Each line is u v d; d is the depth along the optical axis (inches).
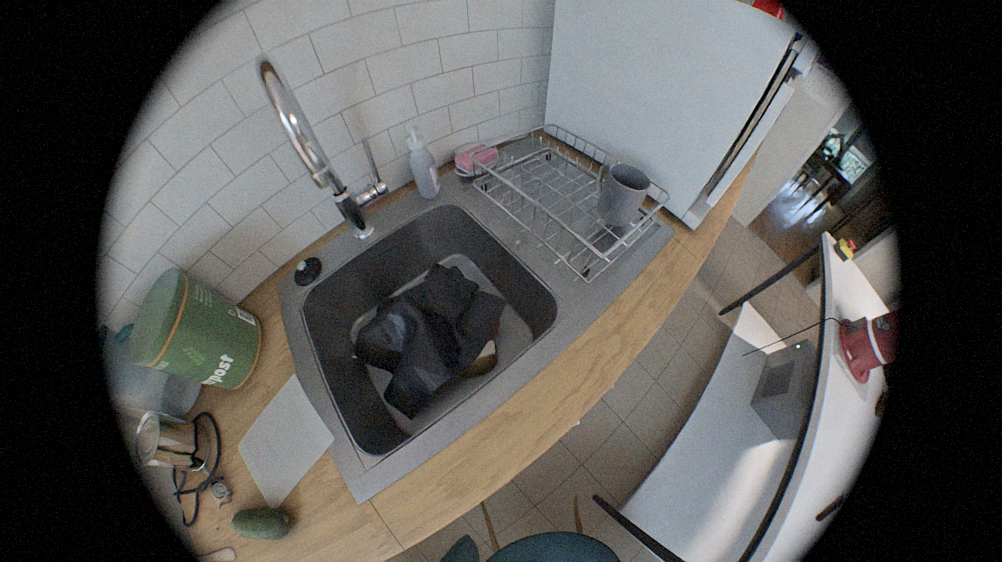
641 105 14.71
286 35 6.96
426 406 18.45
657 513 26.15
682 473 28.74
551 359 13.60
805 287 53.60
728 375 35.68
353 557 8.09
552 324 14.70
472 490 10.45
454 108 18.61
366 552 8.35
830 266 17.75
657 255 17.04
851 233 71.85
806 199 82.40
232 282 14.48
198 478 8.43
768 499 22.54
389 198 20.67
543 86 22.04
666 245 17.51
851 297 15.20
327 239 18.70
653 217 17.79
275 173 12.54
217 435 10.23
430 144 20.05
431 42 12.78
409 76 14.06
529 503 35.44
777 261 59.25
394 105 15.19
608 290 15.57
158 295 7.30
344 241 18.29
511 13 13.58
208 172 8.75
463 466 11.07
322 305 17.74
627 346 13.86
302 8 6.33
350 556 8.10
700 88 10.36
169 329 6.84
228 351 10.97
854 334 10.96
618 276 16.06
